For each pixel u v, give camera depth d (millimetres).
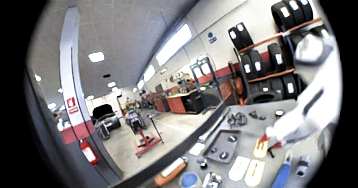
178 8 2525
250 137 345
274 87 1166
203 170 287
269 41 1328
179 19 2895
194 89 2989
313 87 54
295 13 490
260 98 1322
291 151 130
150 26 2978
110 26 1987
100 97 9175
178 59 3870
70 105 732
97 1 1037
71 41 799
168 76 4906
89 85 4899
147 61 6520
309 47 62
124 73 6604
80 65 2587
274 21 1072
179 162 345
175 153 420
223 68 2486
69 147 575
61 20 709
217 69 2651
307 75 80
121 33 2565
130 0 1528
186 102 3618
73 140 661
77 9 808
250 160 230
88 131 834
